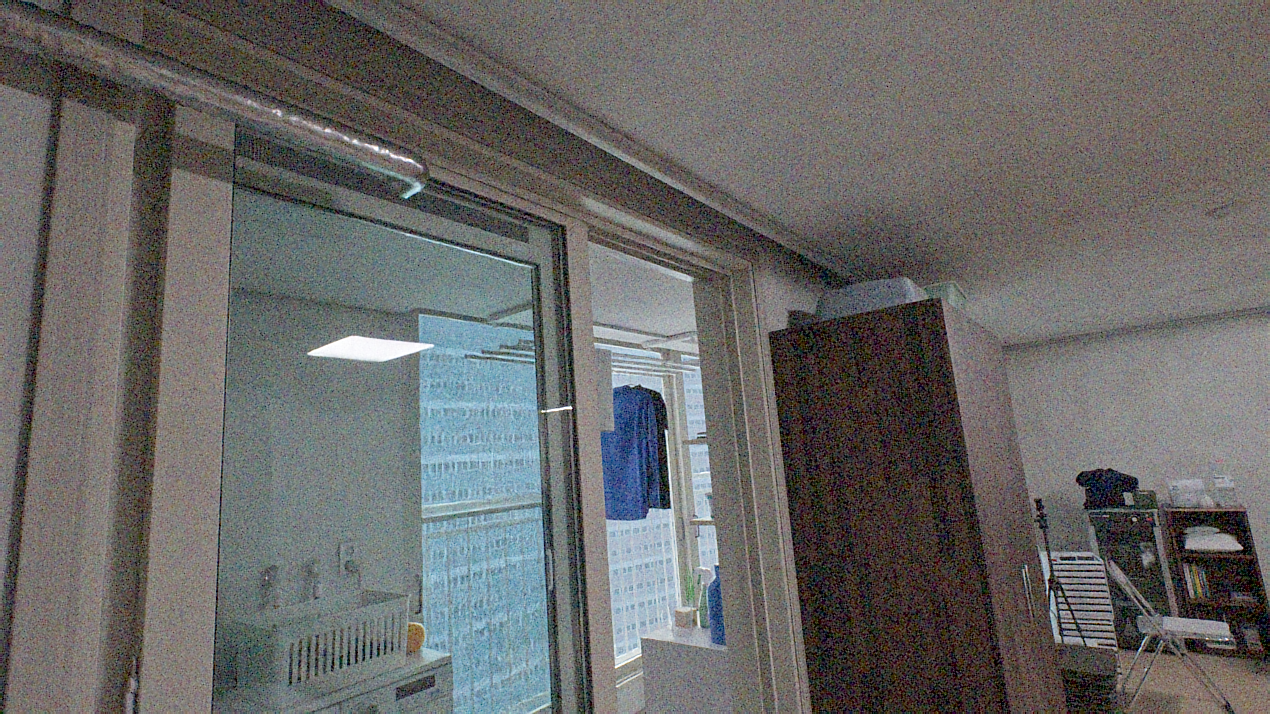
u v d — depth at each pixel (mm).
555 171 1407
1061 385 5036
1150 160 1736
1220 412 4414
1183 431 4533
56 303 687
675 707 2289
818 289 2667
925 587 1766
